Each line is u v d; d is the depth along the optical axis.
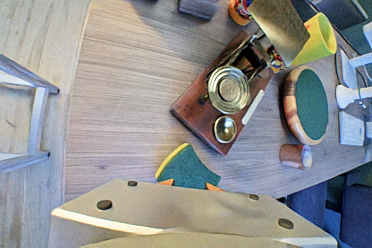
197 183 0.193
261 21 0.157
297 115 0.294
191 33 0.238
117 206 0.053
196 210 0.058
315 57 0.225
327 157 0.430
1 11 0.613
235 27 0.285
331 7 0.574
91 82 0.172
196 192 0.080
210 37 0.255
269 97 0.312
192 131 0.226
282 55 0.170
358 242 0.697
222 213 0.058
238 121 0.231
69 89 0.740
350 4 0.547
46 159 0.671
